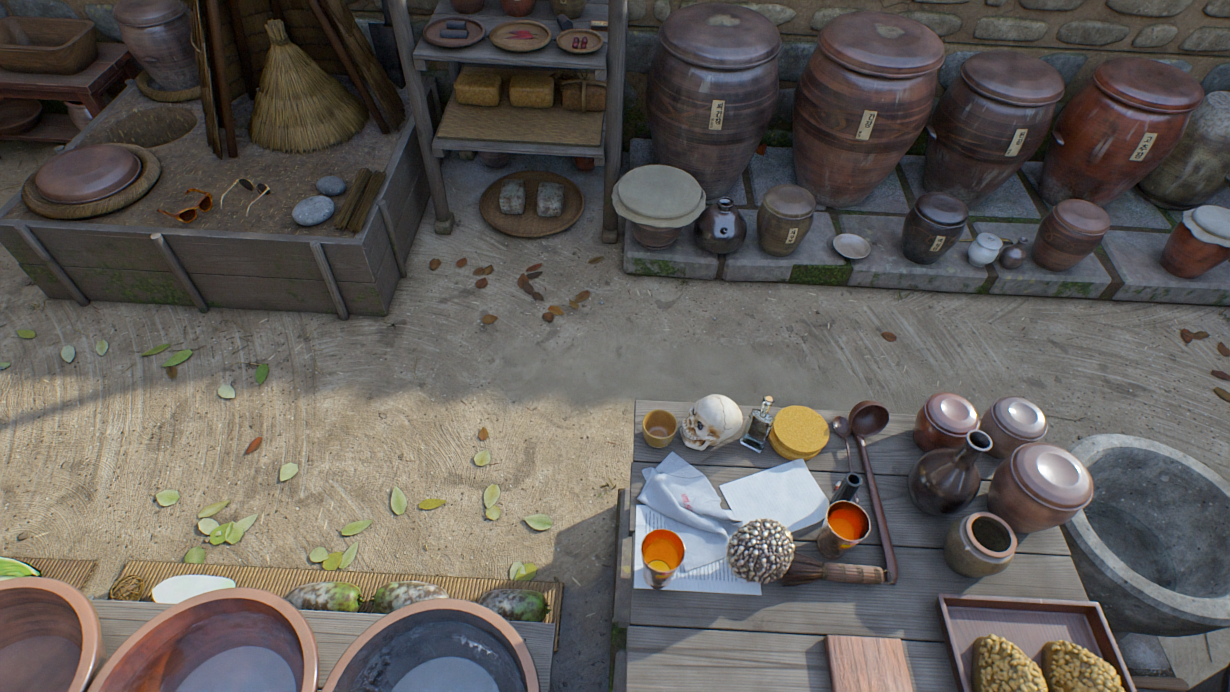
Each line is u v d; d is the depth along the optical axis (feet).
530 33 7.636
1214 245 8.170
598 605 6.072
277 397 7.437
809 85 8.315
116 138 8.776
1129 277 8.666
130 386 7.464
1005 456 4.859
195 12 7.214
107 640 4.734
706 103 7.928
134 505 6.546
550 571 6.261
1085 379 8.027
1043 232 8.449
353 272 7.684
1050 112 8.298
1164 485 5.277
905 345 8.282
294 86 8.179
